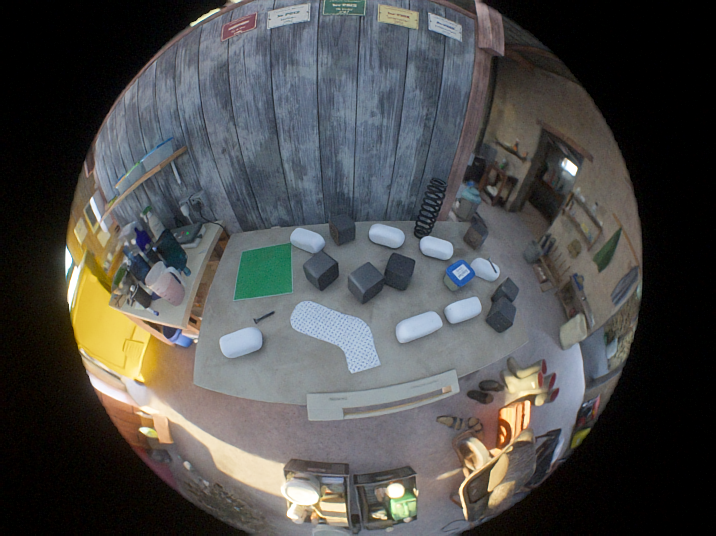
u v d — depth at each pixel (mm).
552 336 1152
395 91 450
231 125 455
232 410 854
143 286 492
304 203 821
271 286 608
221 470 410
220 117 409
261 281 618
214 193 669
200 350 426
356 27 218
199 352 421
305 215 877
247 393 375
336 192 797
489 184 3092
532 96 946
